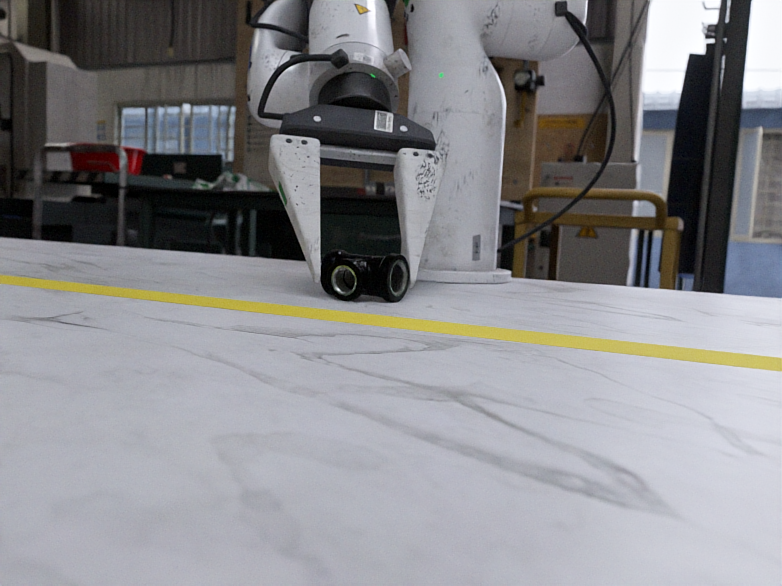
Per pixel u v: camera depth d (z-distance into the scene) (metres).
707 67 2.693
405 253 0.496
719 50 2.363
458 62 0.632
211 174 3.957
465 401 0.214
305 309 0.406
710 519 0.134
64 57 5.922
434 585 0.104
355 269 0.450
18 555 0.107
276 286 0.531
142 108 8.567
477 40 0.638
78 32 8.995
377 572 0.107
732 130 2.354
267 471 0.147
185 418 0.182
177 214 3.586
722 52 2.363
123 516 0.122
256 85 0.655
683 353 0.320
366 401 0.208
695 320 0.449
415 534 0.121
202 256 0.844
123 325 0.320
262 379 0.229
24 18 8.644
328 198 1.962
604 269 4.513
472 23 0.633
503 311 0.446
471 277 0.639
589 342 0.338
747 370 0.287
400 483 0.144
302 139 0.523
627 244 4.445
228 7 8.038
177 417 0.182
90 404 0.190
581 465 0.161
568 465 0.160
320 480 0.143
